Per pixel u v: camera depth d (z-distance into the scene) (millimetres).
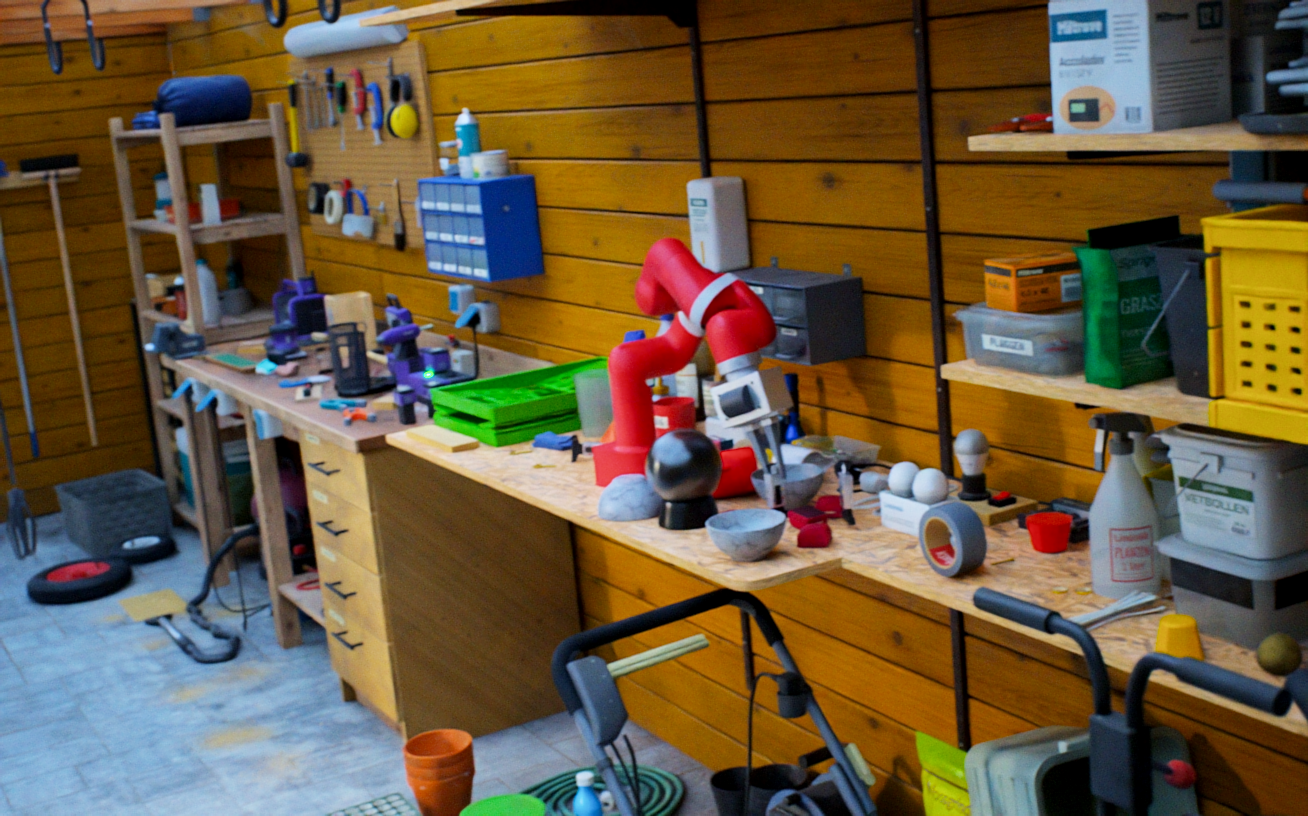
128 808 4327
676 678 4269
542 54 4307
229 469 6836
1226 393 1845
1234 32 2075
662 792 4116
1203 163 2479
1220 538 2155
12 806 4412
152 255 7689
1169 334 2020
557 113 4292
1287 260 1743
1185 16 1979
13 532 3548
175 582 6340
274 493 5361
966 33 2872
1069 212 2730
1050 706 2993
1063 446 2842
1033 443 2908
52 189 7371
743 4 3455
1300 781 2514
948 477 3102
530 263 4503
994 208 2888
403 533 4385
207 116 6330
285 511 5771
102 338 7624
